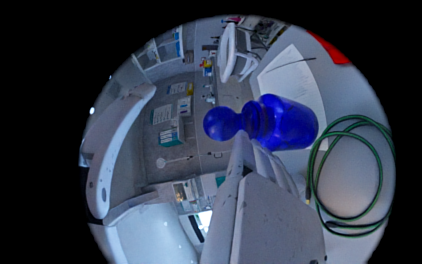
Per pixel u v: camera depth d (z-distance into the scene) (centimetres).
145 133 105.9
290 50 6.5
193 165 138.3
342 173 9.6
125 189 64.6
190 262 160.8
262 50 51.9
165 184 107.0
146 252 56.8
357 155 6.2
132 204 65.8
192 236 226.4
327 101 8.4
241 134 8.6
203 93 126.9
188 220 220.7
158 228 117.3
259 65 19.1
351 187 7.8
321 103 9.8
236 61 36.2
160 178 123.6
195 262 185.9
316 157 14.9
